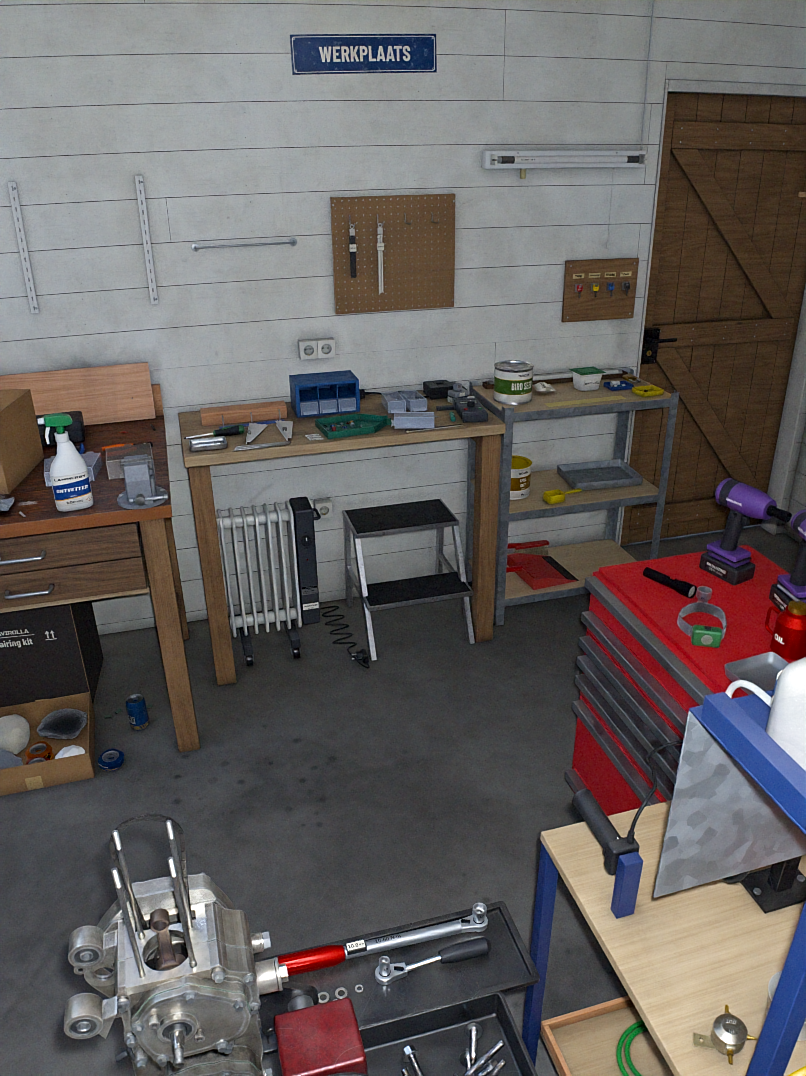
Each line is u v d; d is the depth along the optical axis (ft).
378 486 11.315
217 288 9.637
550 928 4.730
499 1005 4.200
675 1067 3.304
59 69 8.254
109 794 8.445
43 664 9.413
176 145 8.868
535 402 10.336
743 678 5.426
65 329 9.366
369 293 10.080
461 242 10.188
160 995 2.715
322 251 9.784
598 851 4.350
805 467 13.000
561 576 11.640
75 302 9.272
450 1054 4.072
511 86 9.541
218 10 8.415
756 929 3.887
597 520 12.561
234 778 8.660
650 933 3.886
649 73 9.895
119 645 10.919
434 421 9.698
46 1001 6.357
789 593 5.651
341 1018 3.195
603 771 7.167
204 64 8.601
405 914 7.122
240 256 9.555
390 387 10.753
